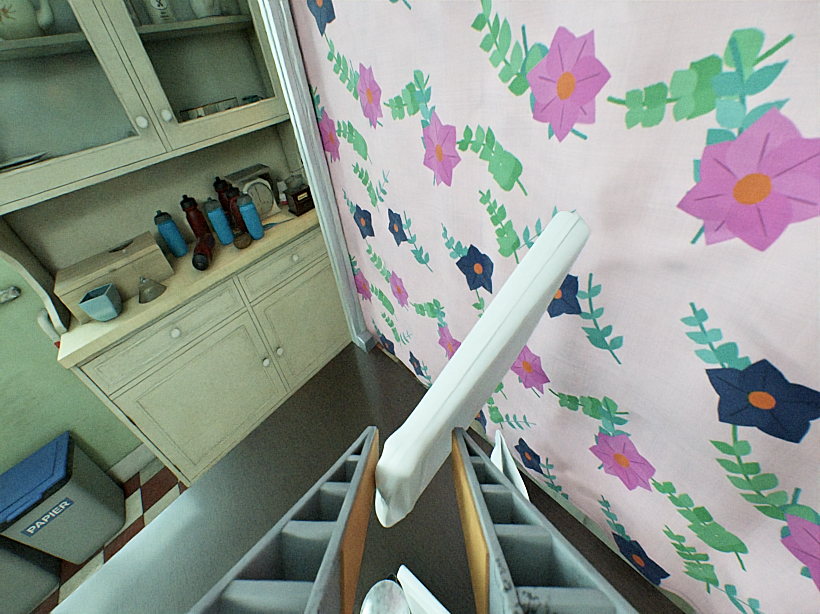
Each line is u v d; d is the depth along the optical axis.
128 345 1.124
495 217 0.386
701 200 0.239
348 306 0.806
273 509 0.595
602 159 0.268
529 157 0.326
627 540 0.444
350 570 0.073
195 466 1.443
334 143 0.608
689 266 0.262
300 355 1.725
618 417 0.380
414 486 0.143
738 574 0.343
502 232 0.386
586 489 0.479
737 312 0.248
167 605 0.511
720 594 0.370
